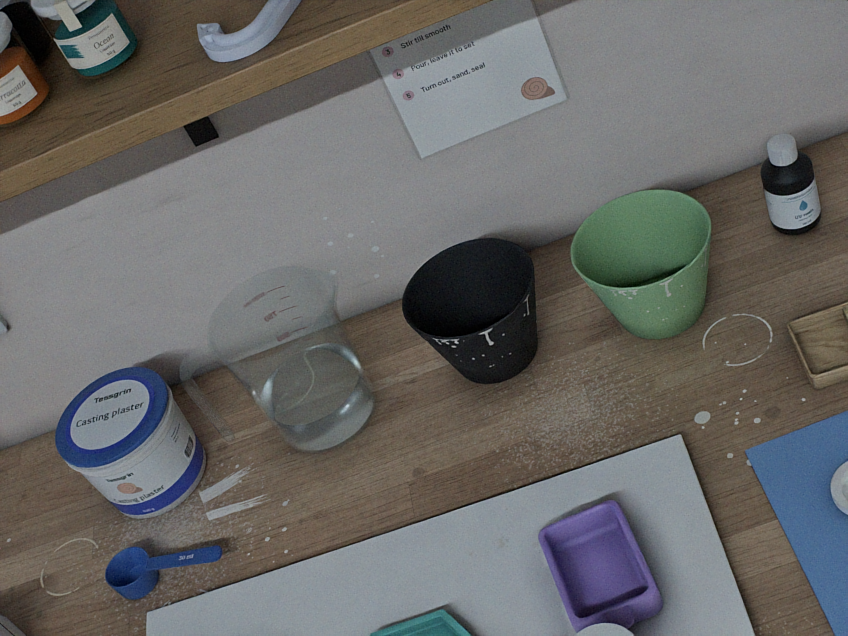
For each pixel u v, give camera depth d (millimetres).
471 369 1180
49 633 1186
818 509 987
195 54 924
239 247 1263
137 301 1290
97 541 1247
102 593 1197
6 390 1344
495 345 1145
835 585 938
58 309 1282
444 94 1177
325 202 1242
